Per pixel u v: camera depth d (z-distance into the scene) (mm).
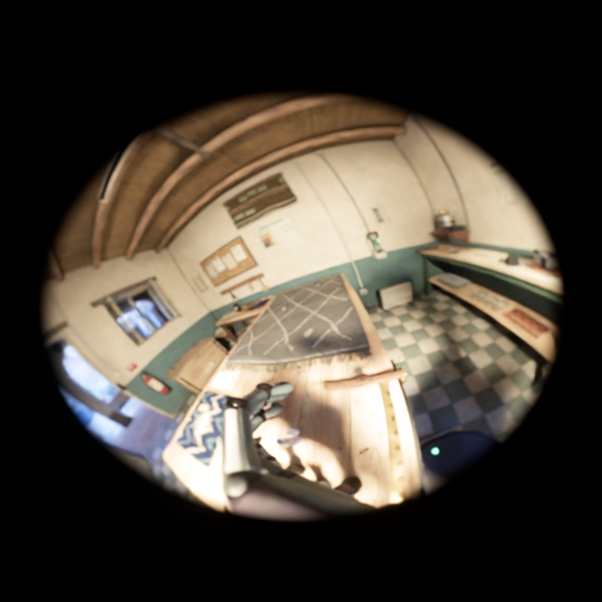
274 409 98
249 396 75
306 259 1747
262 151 623
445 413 369
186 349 1781
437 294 1517
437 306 1330
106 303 718
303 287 1735
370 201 1149
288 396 426
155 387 922
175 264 1978
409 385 742
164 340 1472
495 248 432
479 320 760
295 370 551
